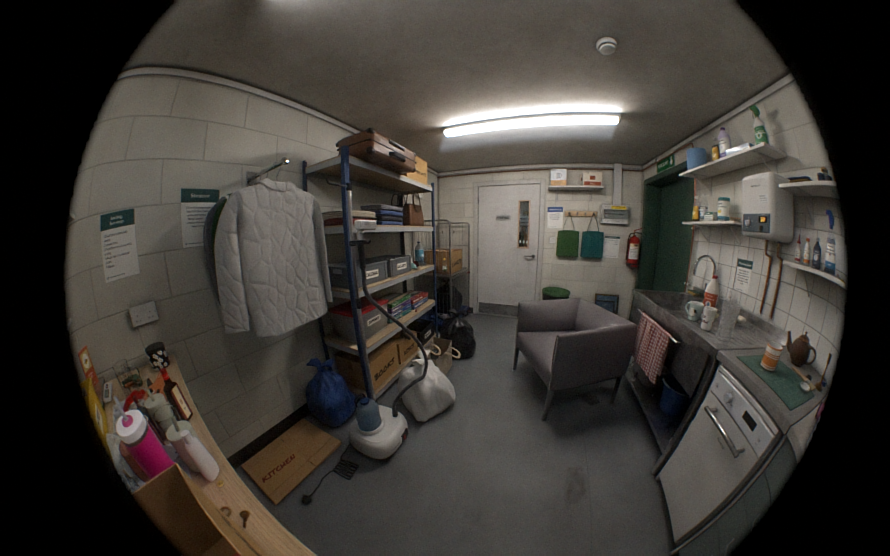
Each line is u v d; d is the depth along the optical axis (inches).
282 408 46.68
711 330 30.12
